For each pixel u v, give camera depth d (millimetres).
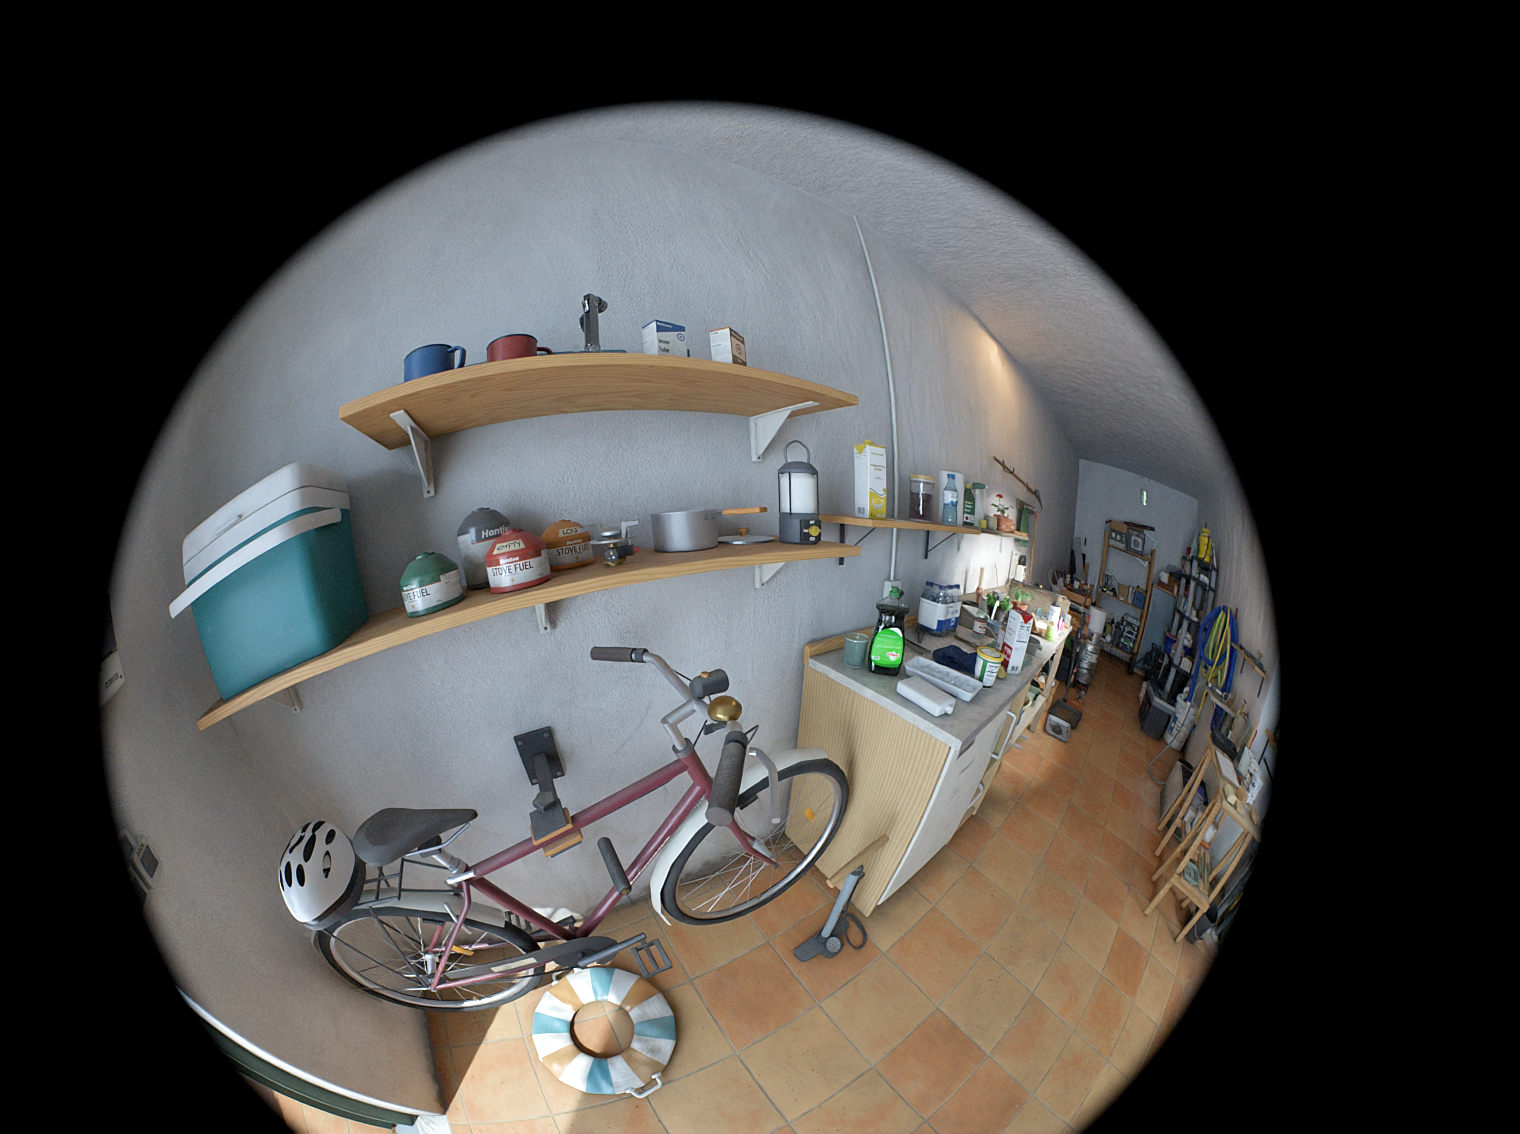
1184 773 775
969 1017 681
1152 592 2000
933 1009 769
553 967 1085
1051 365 970
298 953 392
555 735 942
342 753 663
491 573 515
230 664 278
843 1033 793
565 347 548
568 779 1011
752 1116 577
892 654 1008
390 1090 335
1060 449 1999
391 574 600
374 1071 346
